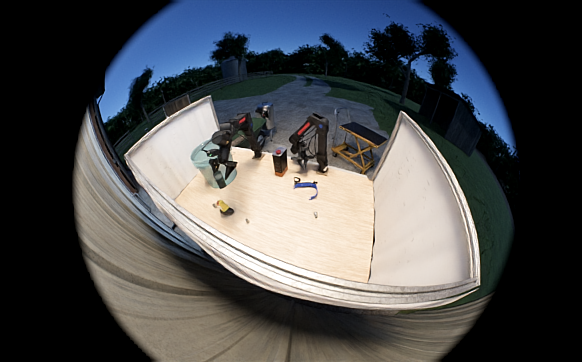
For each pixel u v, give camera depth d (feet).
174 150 2.421
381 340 0.700
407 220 1.351
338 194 2.907
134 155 1.362
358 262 1.952
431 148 0.968
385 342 0.613
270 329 0.869
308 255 2.080
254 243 2.199
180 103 5.308
